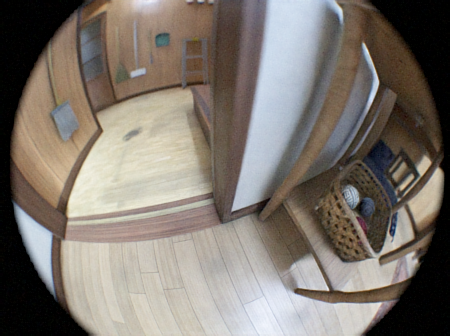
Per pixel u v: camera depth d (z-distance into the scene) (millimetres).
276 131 181
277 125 172
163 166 570
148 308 151
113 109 1289
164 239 344
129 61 1103
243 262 317
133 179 498
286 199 284
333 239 195
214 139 232
